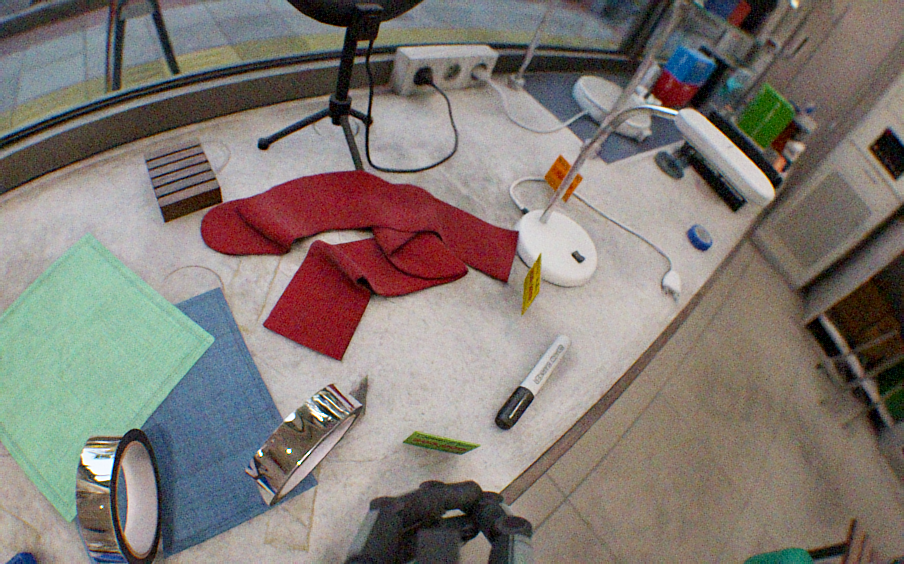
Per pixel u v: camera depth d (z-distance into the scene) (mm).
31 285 294
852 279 1825
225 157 471
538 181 643
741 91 1789
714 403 1494
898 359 1382
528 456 387
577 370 463
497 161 638
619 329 521
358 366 385
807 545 1232
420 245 472
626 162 791
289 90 554
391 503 192
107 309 319
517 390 407
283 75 526
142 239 374
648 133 857
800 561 244
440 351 422
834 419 1745
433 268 461
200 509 266
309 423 242
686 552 1097
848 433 1734
